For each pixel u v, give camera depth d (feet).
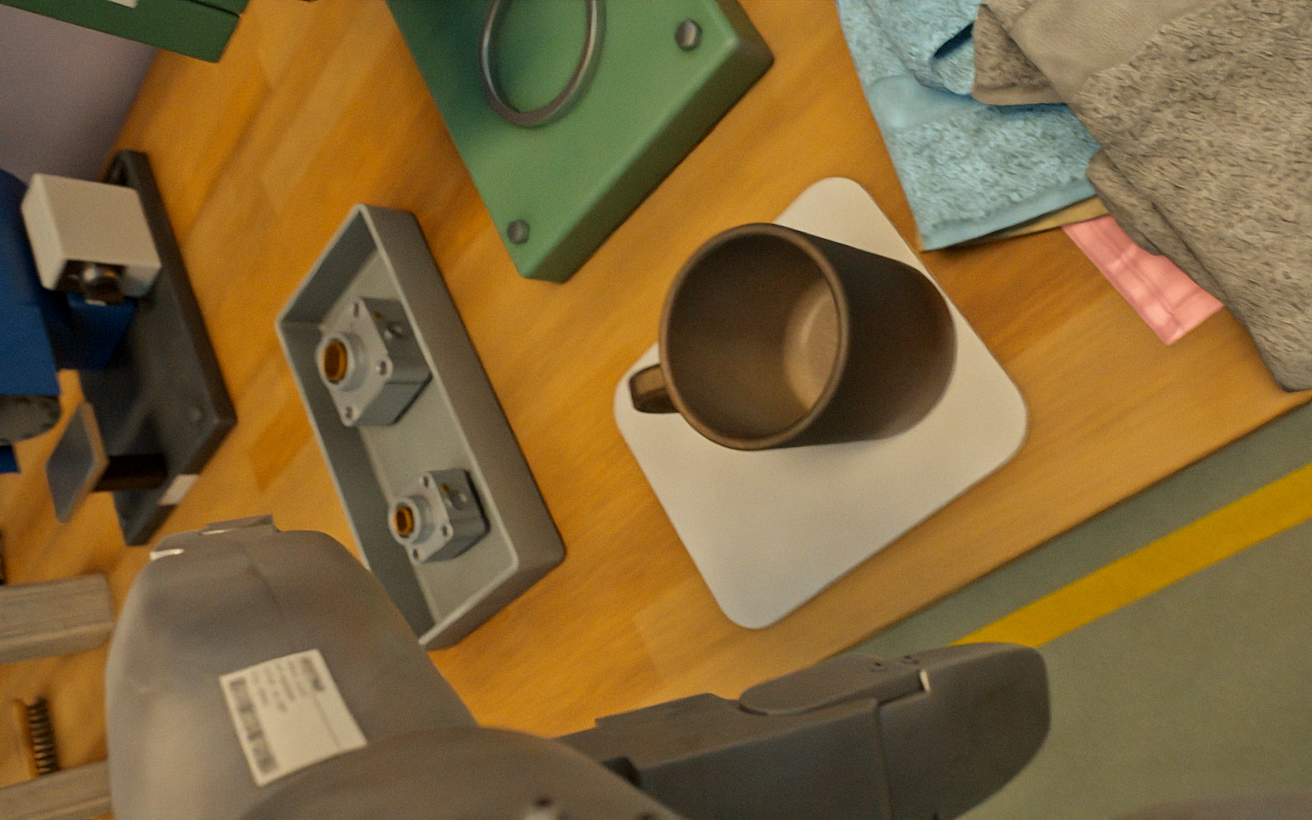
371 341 1.908
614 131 1.500
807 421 1.045
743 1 1.474
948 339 1.227
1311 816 0.190
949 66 1.054
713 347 1.246
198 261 2.659
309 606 0.394
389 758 0.275
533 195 1.622
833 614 1.404
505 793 0.242
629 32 1.475
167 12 1.111
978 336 1.248
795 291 1.333
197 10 1.126
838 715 0.414
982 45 0.986
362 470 2.075
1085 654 3.904
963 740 0.469
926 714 0.457
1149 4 0.851
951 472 1.270
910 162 1.159
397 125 2.051
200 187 2.638
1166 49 0.858
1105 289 1.152
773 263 1.226
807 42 1.404
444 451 1.954
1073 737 3.944
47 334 2.588
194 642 0.365
